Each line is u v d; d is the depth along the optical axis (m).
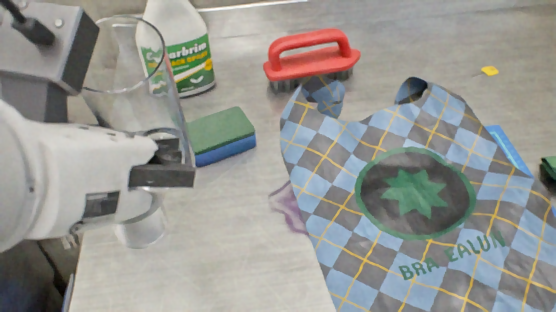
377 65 0.847
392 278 0.552
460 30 0.915
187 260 0.583
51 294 1.352
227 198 0.649
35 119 0.254
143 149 0.285
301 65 0.794
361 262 0.568
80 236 1.146
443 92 0.728
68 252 1.340
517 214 0.582
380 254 0.575
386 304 0.531
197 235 0.609
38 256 1.245
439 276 0.543
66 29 0.250
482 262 0.552
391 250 0.578
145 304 0.545
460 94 0.783
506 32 0.904
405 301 0.531
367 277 0.555
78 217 0.236
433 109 0.709
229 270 0.571
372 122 0.706
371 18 0.940
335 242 0.586
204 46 0.760
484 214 0.587
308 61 0.801
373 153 0.685
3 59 0.250
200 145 0.676
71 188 0.228
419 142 0.677
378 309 0.526
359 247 0.583
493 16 0.946
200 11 0.888
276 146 0.715
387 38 0.906
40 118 0.253
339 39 0.775
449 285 0.532
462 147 0.681
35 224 0.225
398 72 0.831
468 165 0.666
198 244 0.599
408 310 0.524
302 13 0.915
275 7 0.900
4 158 0.198
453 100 0.729
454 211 0.611
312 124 0.691
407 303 0.529
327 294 0.545
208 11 0.889
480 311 0.515
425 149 0.673
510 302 0.523
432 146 0.675
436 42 0.890
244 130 0.694
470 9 0.953
